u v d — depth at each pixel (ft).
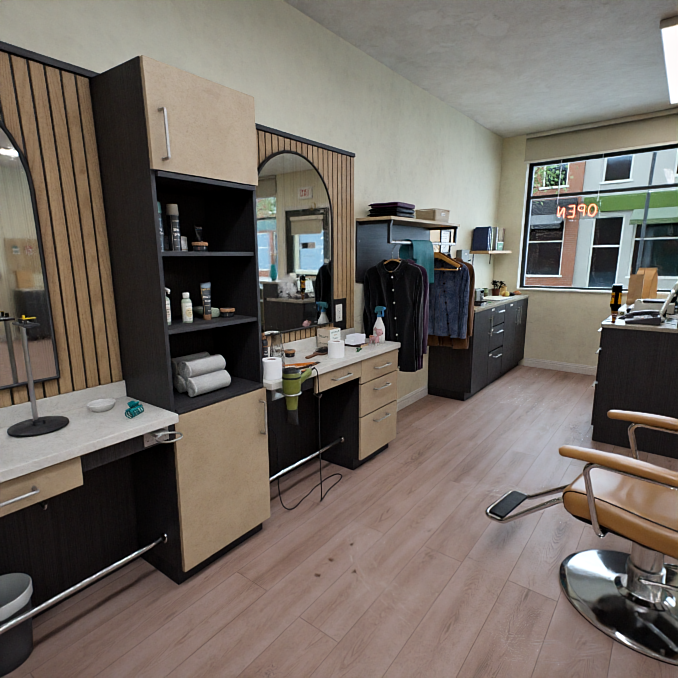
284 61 8.300
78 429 5.247
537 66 11.087
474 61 10.714
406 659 5.256
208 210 7.161
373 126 10.757
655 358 10.214
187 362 6.384
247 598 6.166
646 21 9.144
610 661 5.275
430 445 10.951
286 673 5.095
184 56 6.738
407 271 10.192
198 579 6.533
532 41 9.798
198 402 6.149
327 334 9.530
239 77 7.549
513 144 17.647
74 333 5.849
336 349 8.649
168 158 5.233
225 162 5.996
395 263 10.484
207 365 6.571
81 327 5.909
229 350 7.406
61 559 6.090
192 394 6.352
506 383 16.129
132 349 6.168
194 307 7.044
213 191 6.540
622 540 7.409
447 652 5.347
